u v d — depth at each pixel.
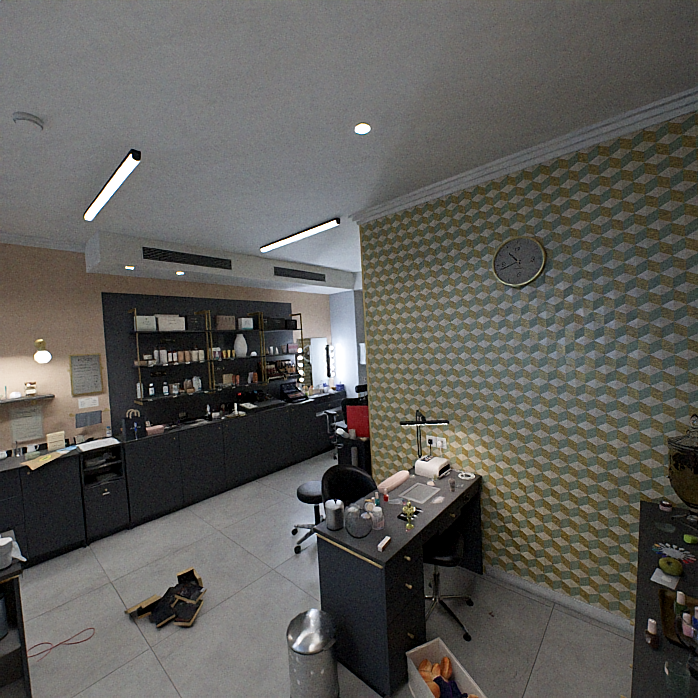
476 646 1.921
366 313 3.118
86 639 2.084
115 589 2.529
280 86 1.478
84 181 2.201
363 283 3.119
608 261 1.916
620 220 1.869
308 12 1.145
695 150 1.654
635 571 1.911
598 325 1.966
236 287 4.798
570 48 1.343
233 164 2.103
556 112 1.746
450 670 1.642
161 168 2.100
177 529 3.345
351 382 5.948
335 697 1.640
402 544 1.698
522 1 1.139
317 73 1.416
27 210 2.584
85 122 1.633
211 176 2.237
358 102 1.606
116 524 3.278
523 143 2.028
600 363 1.970
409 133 1.875
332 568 1.829
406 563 1.732
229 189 2.440
